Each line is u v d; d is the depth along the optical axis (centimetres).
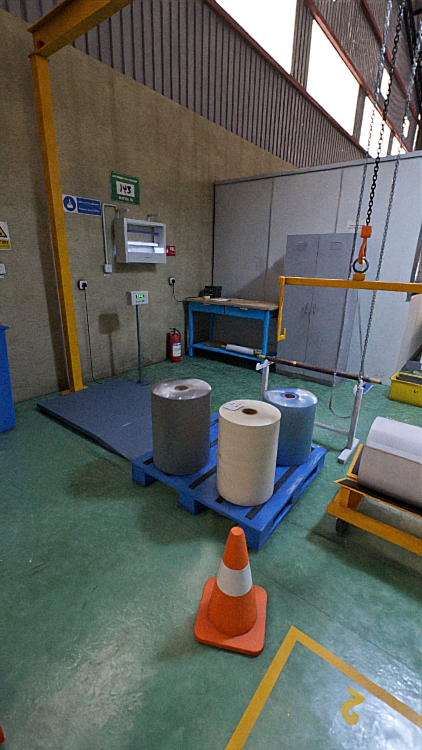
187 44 427.3
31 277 327.9
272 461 182.9
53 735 105.4
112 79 348.5
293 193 434.5
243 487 181.7
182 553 172.0
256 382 419.3
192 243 494.2
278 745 104.4
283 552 174.0
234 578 128.4
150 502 207.5
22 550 171.4
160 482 226.4
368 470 170.9
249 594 132.4
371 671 124.0
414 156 348.5
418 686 119.9
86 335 389.1
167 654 127.8
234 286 523.8
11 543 175.4
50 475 230.8
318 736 106.6
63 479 227.0
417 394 355.0
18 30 278.0
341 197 401.3
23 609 142.7
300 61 634.4
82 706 112.3
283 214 449.2
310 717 111.0
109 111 353.3
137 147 388.5
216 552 173.0
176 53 416.3
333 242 407.6
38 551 171.0
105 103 348.2
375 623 140.7
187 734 106.3
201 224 500.6
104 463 245.8
